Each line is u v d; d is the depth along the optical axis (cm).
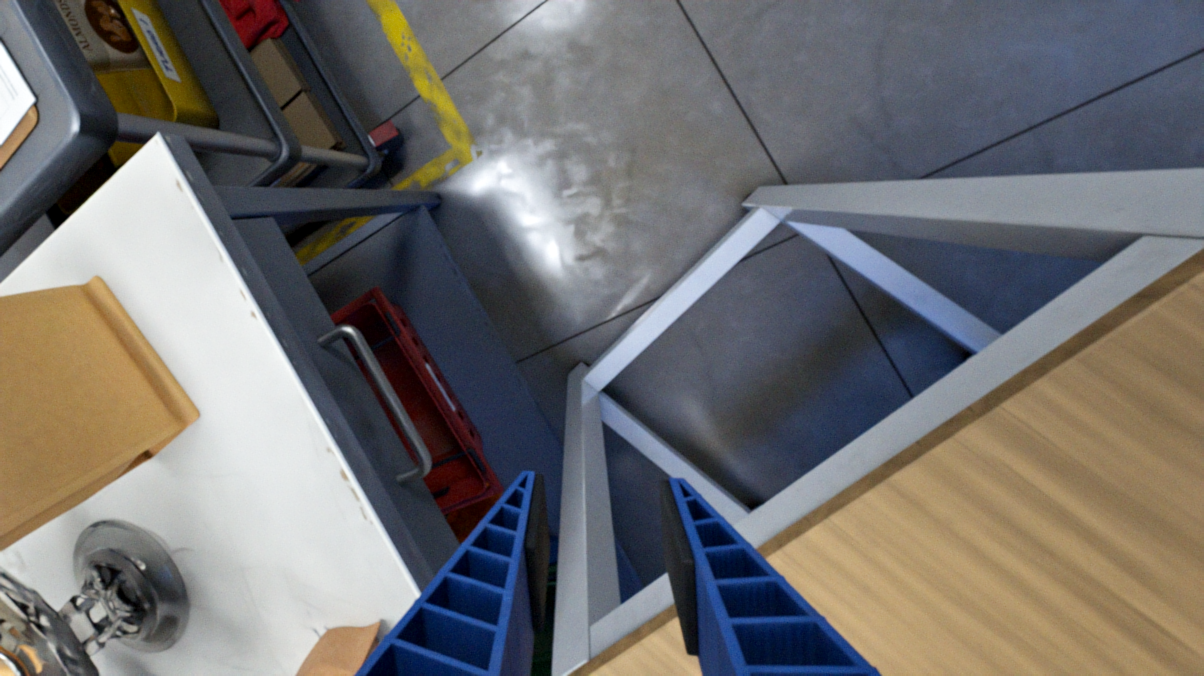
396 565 37.3
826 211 64.2
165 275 39.9
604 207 107.6
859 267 83.6
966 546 29.3
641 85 101.1
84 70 44.6
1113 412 26.1
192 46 77.6
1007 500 28.2
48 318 37.2
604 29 101.6
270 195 54.0
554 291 114.4
